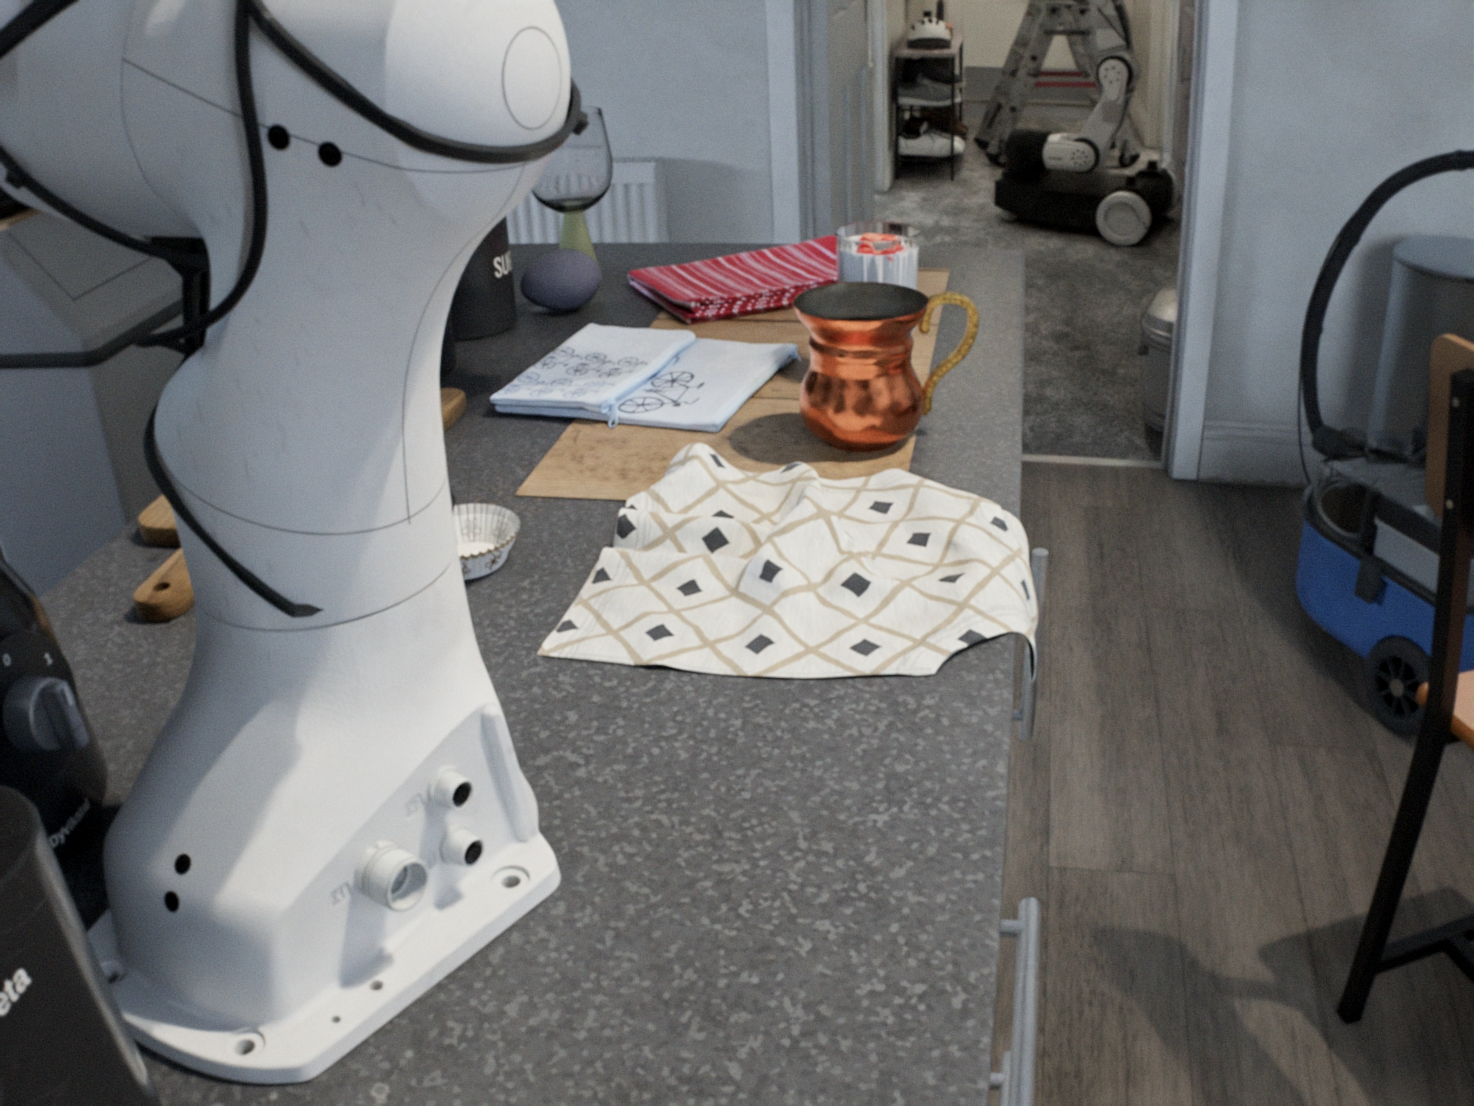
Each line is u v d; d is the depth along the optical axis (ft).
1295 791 6.635
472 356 3.910
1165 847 6.328
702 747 2.159
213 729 1.648
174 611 2.584
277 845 1.579
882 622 2.459
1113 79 15.619
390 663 1.670
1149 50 21.419
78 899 1.858
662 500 2.829
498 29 1.238
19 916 1.090
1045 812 6.621
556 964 1.739
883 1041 1.600
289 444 1.491
